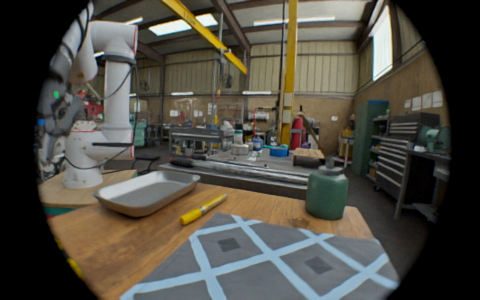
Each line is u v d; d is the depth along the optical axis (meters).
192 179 0.501
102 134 0.650
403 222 1.954
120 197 0.380
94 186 0.638
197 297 0.172
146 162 4.523
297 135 1.643
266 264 0.228
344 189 0.352
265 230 0.311
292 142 1.683
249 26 6.855
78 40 0.251
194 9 6.001
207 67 9.061
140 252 0.231
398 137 2.666
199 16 6.121
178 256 0.232
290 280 0.201
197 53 9.202
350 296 0.172
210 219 0.338
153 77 10.219
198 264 0.221
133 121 6.923
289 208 0.406
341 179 0.354
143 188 0.447
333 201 0.350
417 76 2.608
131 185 0.423
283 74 1.535
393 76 3.569
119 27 0.591
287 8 5.629
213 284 0.191
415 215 2.110
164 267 0.209
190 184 0.429
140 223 0.304
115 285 0.169
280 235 0.297
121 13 6.068
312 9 5.511
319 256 0.245
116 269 0.193
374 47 5.234
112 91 0.631
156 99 10.017
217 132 2.546
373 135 3.794
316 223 0.342
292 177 0.599
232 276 0.205
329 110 7.269
